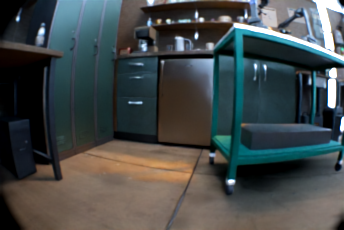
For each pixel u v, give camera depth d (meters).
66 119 1.147
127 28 2.296
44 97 0.920
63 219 0.501
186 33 2.105
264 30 0.728
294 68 1.325
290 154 0.812
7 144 0.646
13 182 0.609
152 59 1.647
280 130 0.923
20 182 0.642
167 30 2.160
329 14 1.533
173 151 1.560
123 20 2.301
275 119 1.423
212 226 0.580
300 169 1.035
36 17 0.910
